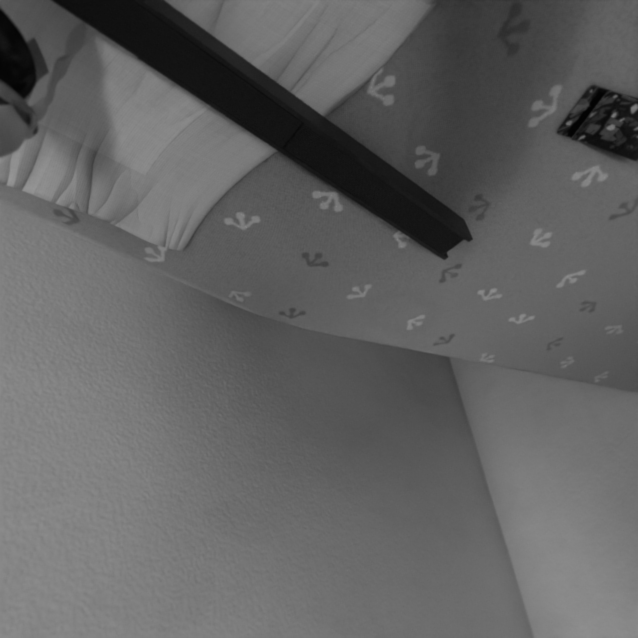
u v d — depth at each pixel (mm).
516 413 645
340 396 516
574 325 368
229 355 434
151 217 248
